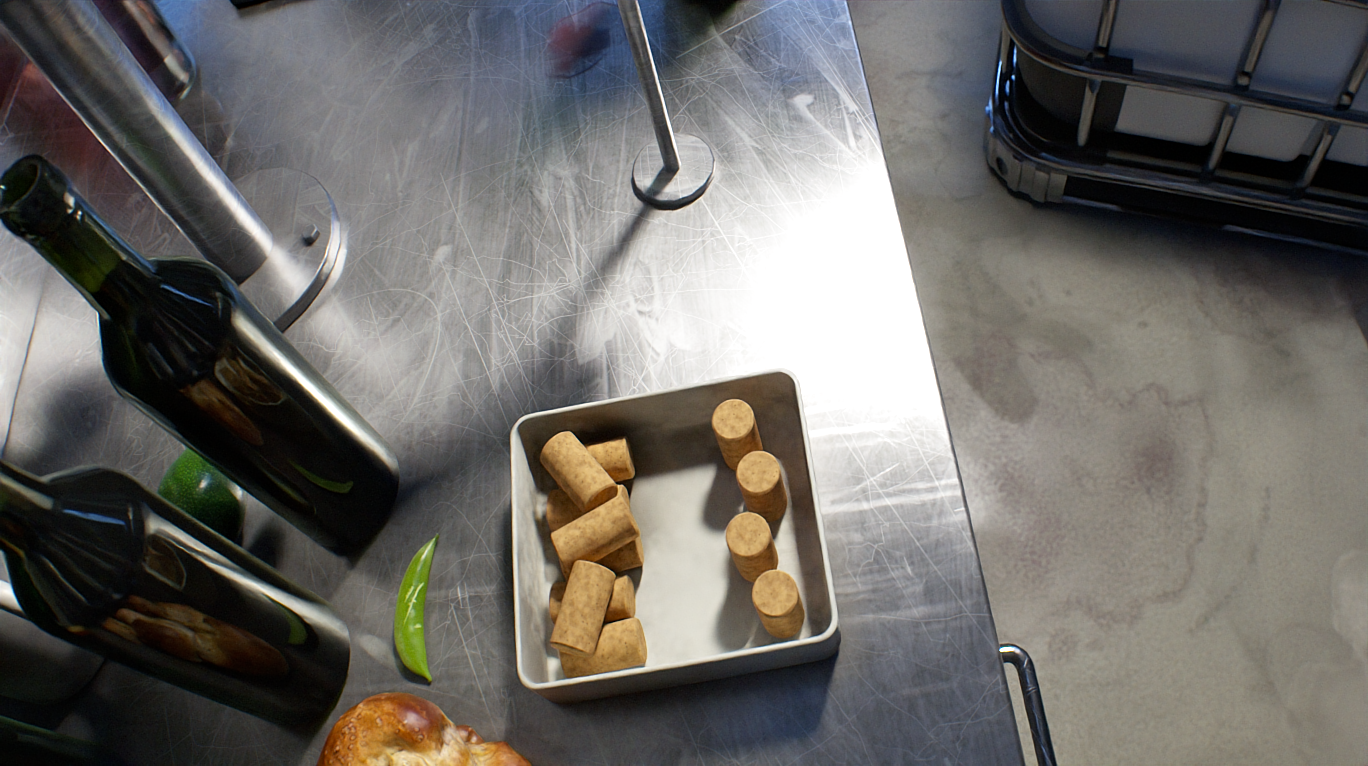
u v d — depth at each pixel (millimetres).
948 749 497
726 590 540
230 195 610
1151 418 1502
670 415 576
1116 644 1341
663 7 767
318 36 781
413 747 460
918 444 580
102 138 516
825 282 636
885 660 521
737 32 748
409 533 566
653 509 565
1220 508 1427
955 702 508
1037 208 1699
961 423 1515
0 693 477
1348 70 1324
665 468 577
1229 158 1615
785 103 711
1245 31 1318
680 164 679
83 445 603
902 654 522
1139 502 1439
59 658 491
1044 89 1536
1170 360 1548
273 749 505
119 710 515
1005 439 1498
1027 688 600
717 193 675
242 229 625
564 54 748
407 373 619
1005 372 1552
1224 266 1626
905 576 543
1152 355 1554
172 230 690
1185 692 1303
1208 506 1429
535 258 657
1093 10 1361
